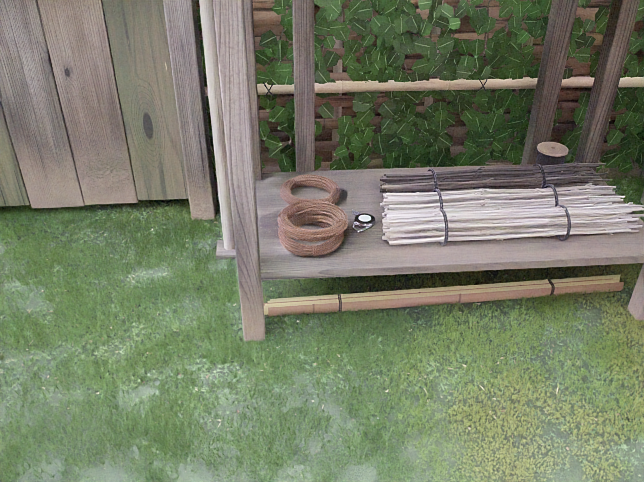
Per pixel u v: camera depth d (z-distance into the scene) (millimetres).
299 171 1639
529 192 1358
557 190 1361
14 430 1087
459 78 1698
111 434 1084
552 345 1285
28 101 1536
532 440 1080
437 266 1226
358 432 1095
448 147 1809
